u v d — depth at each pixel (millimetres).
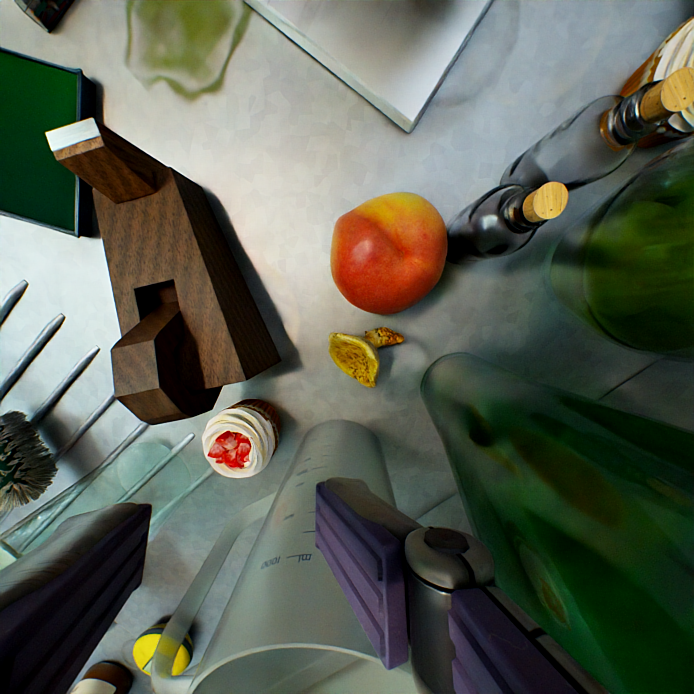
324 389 248
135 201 177
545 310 222
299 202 210
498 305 223
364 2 168
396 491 272
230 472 221
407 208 147
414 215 146
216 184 210
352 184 205
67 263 230
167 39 188
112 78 196
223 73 191
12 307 242
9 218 223
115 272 179
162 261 175
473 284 219
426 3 166
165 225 175
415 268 151
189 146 204
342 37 172
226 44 188
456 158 198
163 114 200
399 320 229
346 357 227
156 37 188
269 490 279
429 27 169
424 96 178
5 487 223
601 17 175
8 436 236
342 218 158
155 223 175
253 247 220
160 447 272
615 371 232
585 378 234
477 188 202
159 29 187
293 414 256
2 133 197
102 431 270
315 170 204
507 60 183
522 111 189
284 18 172
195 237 173
